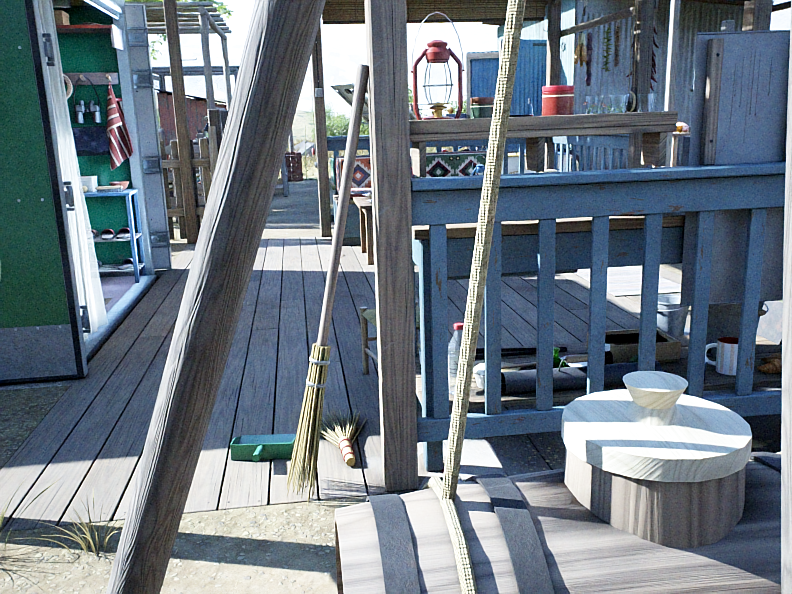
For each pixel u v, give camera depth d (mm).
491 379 2306
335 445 2634
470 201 2167
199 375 631
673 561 502
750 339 2391
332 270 2162
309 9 524
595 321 2309
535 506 541
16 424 2937
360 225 6274
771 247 2390
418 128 2168
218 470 2485
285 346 3804
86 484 2423
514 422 2340
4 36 3066
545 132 2219
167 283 5374
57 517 2229
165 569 739
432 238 2184
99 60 5337
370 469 2455
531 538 510
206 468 2503
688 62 10574
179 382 634
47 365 3375
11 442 2773
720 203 2269
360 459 2697
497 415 2329
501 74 482
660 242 2279
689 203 2256
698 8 10433
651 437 520
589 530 519
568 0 10437
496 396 2321
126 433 2806
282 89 543
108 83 5360
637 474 502
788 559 368
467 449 2574
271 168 570
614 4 10270
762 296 2424
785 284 356
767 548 514
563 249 2322
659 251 2285
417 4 6973
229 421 2884
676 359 2730
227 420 2894
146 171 5666
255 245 602
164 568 735
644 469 500
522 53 10872
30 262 3269
